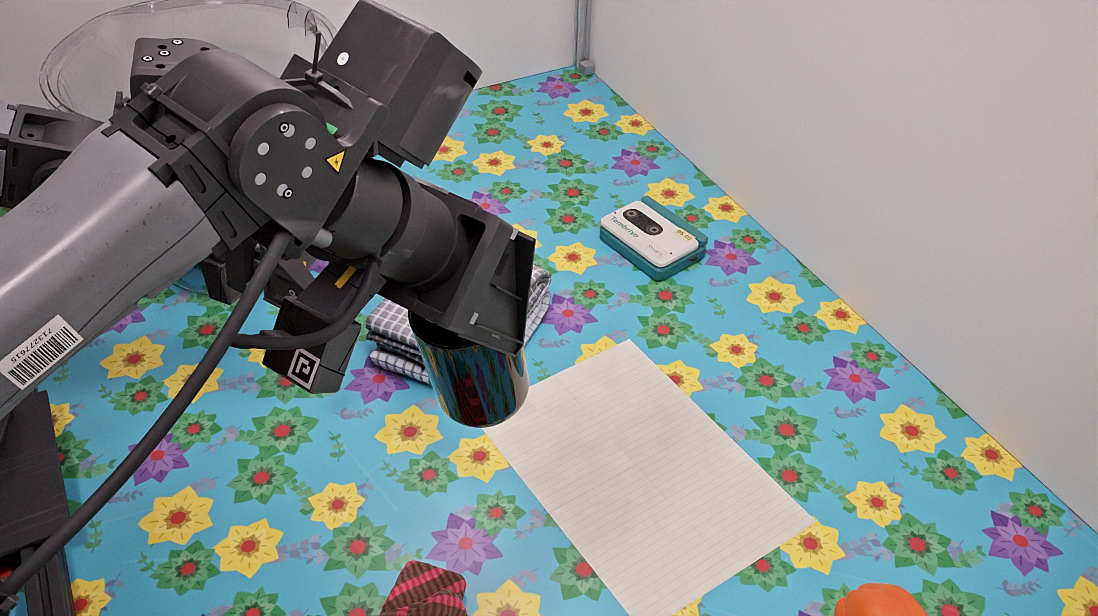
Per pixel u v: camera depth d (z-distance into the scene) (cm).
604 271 118.1
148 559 87.2
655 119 141.3
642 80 141.3
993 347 95.5
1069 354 87.5
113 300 39.8
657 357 107.3
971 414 101.2
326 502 92.1
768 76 114.4
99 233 38.1
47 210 38.8
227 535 89.2
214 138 39.3
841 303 114.5
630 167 134.8
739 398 103.0
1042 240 86.3
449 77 48.1
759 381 104.9
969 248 94.4
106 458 95.6
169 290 114.2
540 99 148.1
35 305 37.3
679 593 85.5
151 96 40.6
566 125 142.7
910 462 96.9
